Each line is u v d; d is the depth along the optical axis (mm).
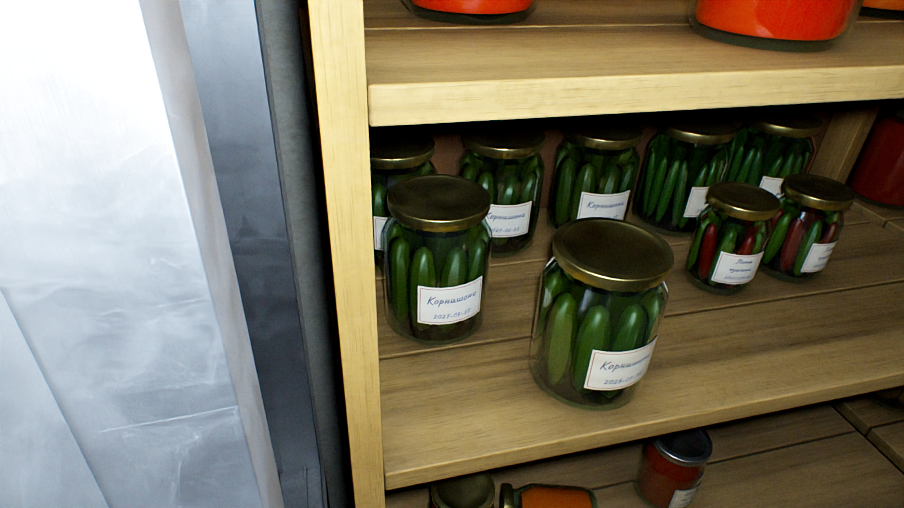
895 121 762
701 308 582
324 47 234
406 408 455
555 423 448
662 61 308
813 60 323
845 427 815
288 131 619
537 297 587
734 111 751
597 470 739
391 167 546
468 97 265
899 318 580
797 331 556
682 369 505
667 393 480
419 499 694
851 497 719
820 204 572
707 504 703
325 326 778
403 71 272
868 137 838
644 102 291
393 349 513
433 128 657
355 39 235
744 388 488
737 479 735
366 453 379
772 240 623
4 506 141
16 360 154
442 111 266
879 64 321
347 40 234
